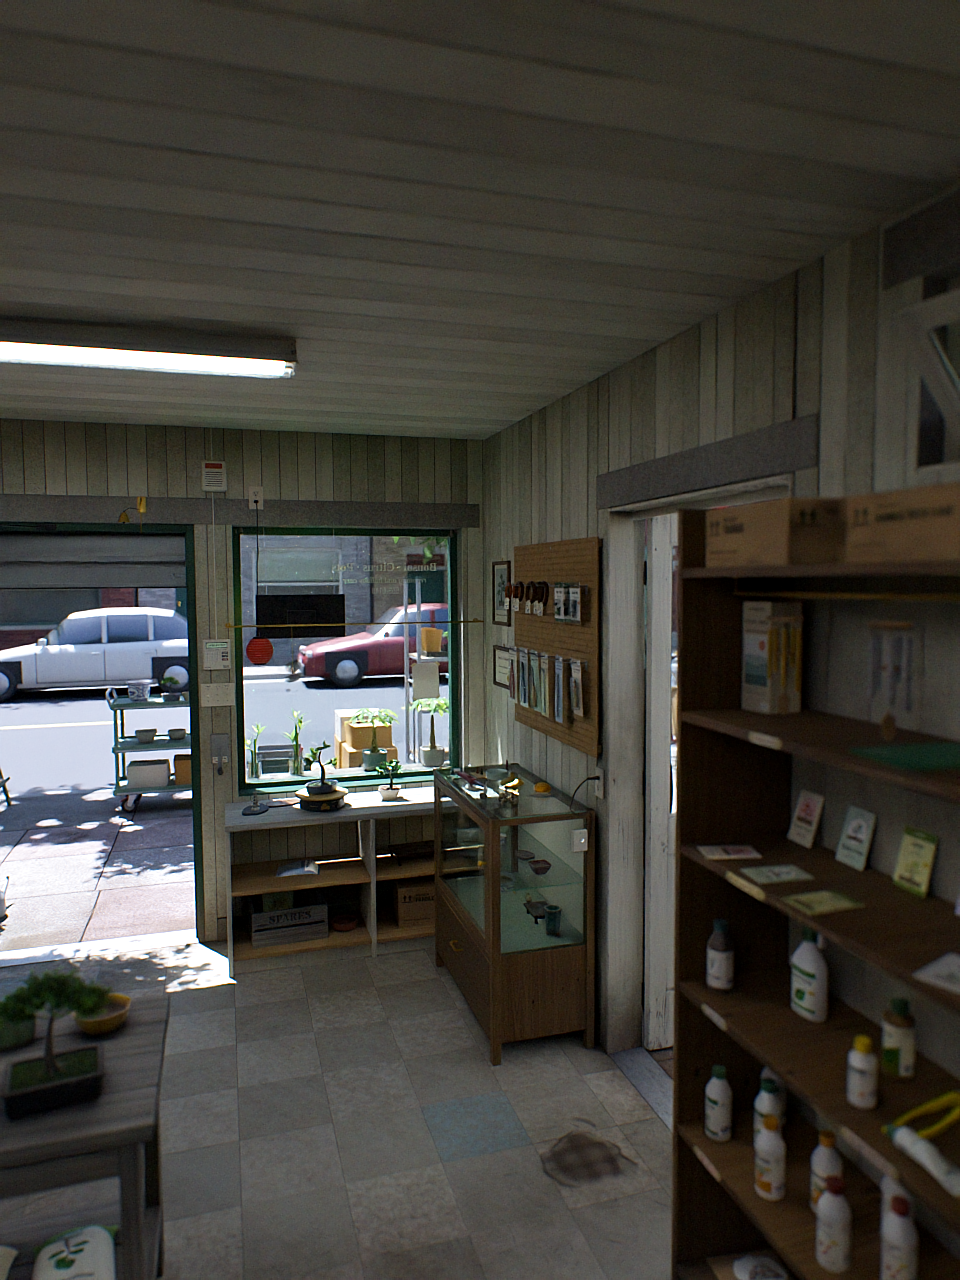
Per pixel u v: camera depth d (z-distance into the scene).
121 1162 1.738
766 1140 1.818
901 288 1.784
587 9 1.138
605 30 1.182
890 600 1.783
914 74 1.290
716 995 1.979
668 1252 2.306
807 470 2.080
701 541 1.997
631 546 3.177
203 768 4.268
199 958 4.132
